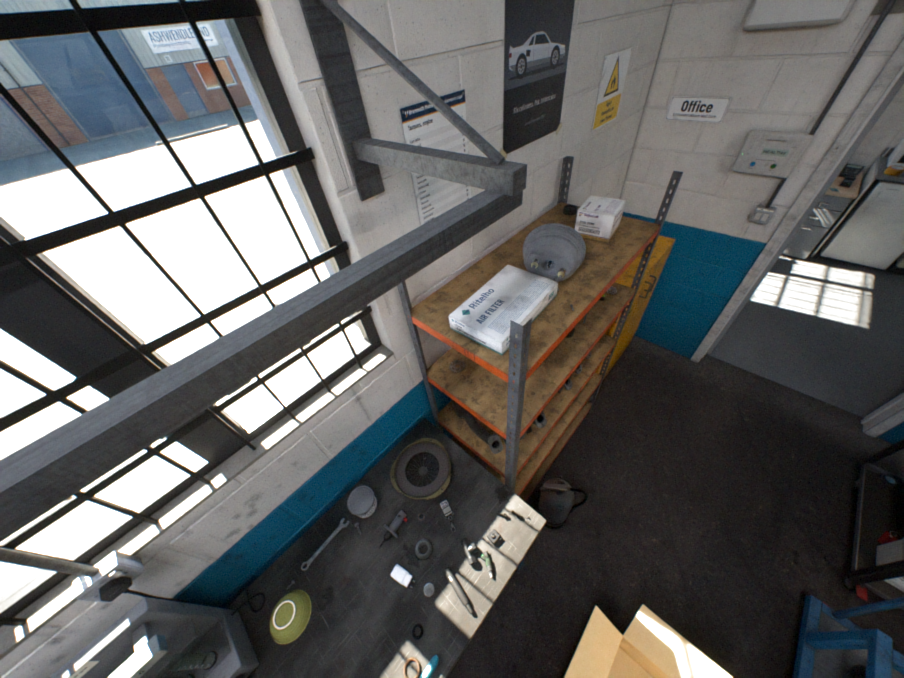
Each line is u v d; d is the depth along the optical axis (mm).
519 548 1175
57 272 577
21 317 569
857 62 1398
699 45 1702
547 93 1250
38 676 790
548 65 1184
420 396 1542
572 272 1094
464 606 1075
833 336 2778
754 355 2723
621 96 1711
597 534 1930
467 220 515
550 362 1372
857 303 3018
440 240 489
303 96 672
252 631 1085
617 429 2384
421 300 1239
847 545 1774
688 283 2423
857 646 1232
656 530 1914
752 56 1604
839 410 2315
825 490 1971
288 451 1073
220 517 986
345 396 1161
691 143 1950
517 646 1625
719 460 2157
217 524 989
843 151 1568
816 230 3325
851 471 2030
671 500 2018
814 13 1376
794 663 1492
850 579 1574
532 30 1053
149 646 776
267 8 584
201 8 544
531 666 1571
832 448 2138
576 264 1068
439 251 498
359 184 838
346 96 725
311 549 1241
